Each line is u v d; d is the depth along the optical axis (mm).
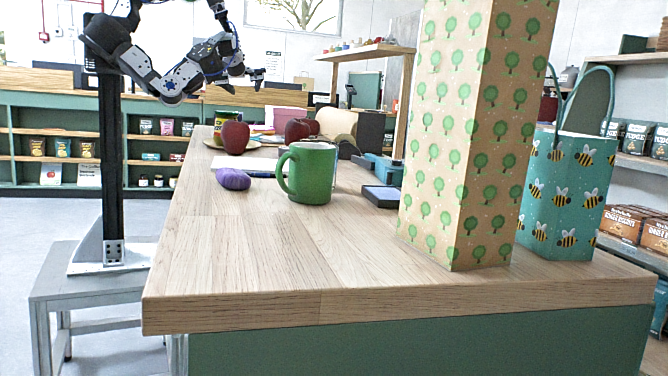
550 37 477
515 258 564
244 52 5636
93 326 1680
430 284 465
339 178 970
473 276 495
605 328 548
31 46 5029
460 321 486
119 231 1440
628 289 542
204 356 416
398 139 1219
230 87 1429
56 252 1492
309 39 5808
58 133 3546
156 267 448
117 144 1377
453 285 472
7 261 2458
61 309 1238
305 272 467
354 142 1234
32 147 3569
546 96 5130
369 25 5971
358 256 525
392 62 4749
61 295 1227
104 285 1293
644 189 2129
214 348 417
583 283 520
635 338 566
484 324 496
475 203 492
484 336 500
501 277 499
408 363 481
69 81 3477
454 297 476
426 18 538
